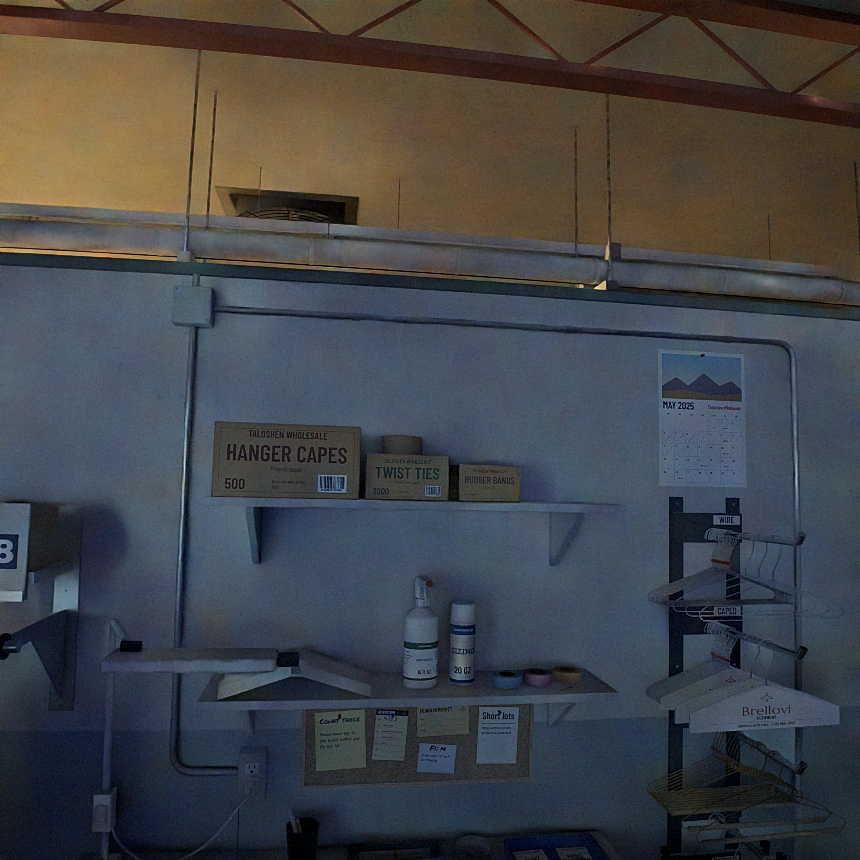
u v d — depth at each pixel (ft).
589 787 5.892
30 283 5.551
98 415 5.547
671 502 6.184
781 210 10.169
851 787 6.264
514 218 10.837
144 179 9.642
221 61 6.855
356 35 5.251
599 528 6.102
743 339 6.402
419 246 6.658
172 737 5.346
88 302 5.609
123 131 8.284
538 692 5.235
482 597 5.893
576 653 5.975
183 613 5.516
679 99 5.702
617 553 6.108
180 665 4.215
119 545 5.486
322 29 5.200
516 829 5.767
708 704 5.369
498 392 6.068
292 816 5.274
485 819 5.735
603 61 6.723
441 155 8.803
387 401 5.913
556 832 5.815
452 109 7.697
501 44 6.509
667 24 6.128
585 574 6.047
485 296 6.125
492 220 10.943
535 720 5.871
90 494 5.486
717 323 6.449
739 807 5.520
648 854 5.919
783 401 6.486
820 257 12.144
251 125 8.126
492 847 5.524
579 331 6.169
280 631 5.619
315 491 4.959
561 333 6.204
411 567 5.824
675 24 6.123
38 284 5.560
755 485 6.367
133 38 5.035
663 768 6.005
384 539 5.810
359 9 6.054
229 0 5.949
